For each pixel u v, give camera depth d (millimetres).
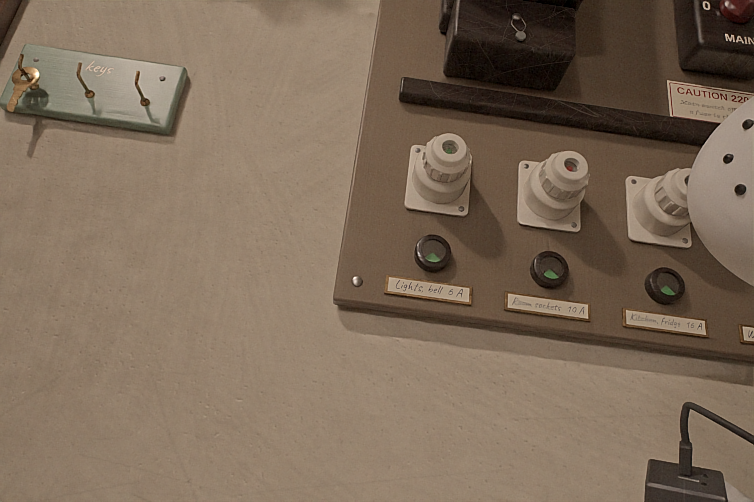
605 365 537
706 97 638
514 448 503
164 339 515
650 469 358
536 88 620
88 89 580
